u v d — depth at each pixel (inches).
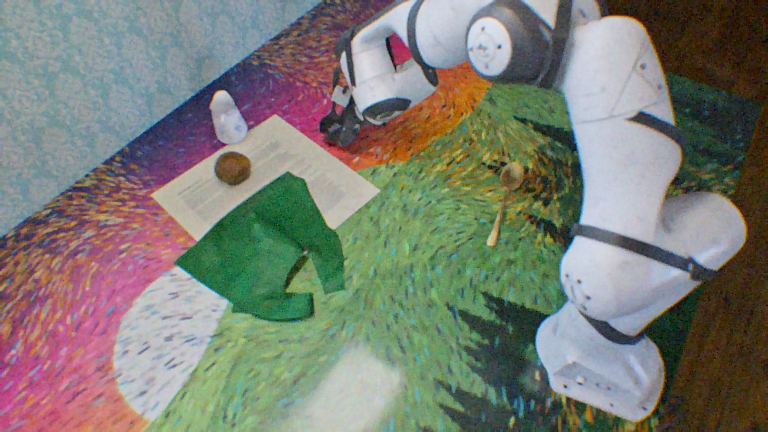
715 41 112.66
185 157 47.28
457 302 37.97
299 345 36.00
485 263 40.02
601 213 23.35
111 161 47.04
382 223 42.48
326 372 34.80
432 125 49.67
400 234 41.78
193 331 36.71
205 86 53.52
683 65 107.51
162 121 50.30
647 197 22.24
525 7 22.36
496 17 22.40
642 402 33.04
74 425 32.81
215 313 37.57
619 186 22.66
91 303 38.14
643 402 33.06
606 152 22.63
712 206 24.29
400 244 41.18
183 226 42.43
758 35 113.90
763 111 98.58
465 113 50.69
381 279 39.21
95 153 45.92
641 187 22.26
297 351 35.73
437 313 37.43
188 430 32.57
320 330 36.68
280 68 55.32
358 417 32.98
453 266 39.88
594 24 22.24
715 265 24.02
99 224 42.63
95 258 40.58
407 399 33.66
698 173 45.60
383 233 41.85
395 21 31.54
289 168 46.33
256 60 56.23
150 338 36.41
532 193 44.33
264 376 34.67
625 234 22.53
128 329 36.84
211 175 45.88
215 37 51.65
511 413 33.06
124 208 43.65
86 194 44.64
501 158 46.91
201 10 48.67
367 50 36.29
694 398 65.46
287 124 49.89
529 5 22.67
